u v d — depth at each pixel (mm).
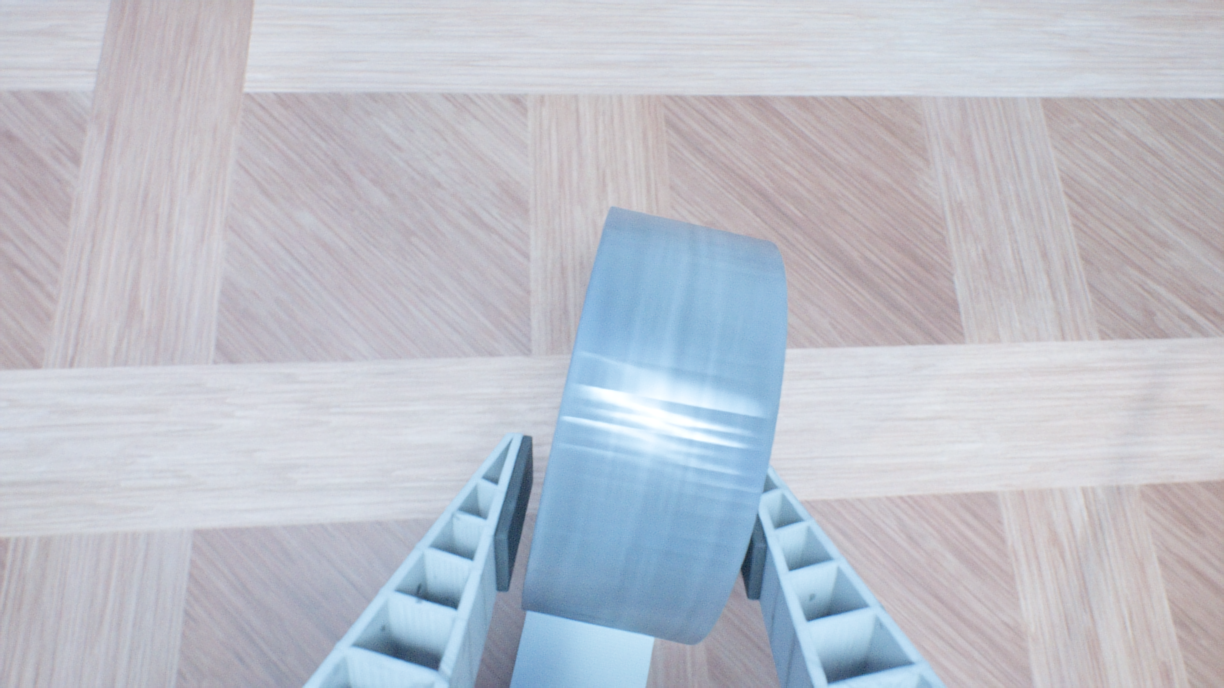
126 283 186
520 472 120
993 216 213
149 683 160
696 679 169
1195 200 221
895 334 199
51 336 180
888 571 180
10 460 171
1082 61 233
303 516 173
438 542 103
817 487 185
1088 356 202
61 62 203
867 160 215
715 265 116
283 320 186
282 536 171
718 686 169
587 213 202
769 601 101
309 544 171
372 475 177
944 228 210
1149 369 203
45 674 159
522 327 191
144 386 179
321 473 176
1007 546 185
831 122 218
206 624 164
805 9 230
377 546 172
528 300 193
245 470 175
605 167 207
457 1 220
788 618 90
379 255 194
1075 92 229
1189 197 221
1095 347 203
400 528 174
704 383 104
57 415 175
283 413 180
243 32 210
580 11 222
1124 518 189
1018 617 180
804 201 209
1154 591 184
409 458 179
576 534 105
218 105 203
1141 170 222
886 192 212
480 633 95
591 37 220
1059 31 235
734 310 110
